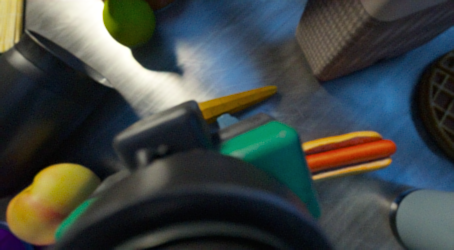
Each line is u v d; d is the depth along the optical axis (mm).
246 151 54
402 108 253
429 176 236
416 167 239
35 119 205
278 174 56
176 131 53
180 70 285
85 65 283
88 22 311
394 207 220
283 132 55
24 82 191
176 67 286
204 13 300
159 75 285
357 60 211
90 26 309
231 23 293
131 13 237
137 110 278
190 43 292
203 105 241
